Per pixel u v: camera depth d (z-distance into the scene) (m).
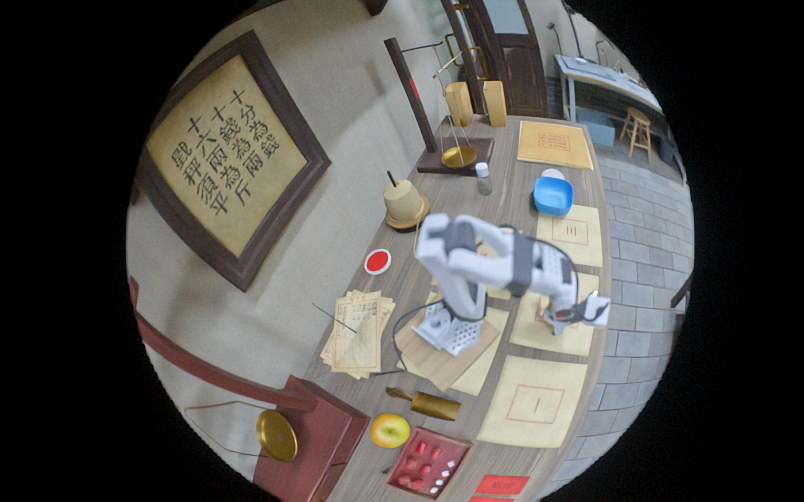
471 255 0.231
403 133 0.714
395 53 0.493
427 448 0.318
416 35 0.663
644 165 1.322
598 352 0.314
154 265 0.187
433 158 0.737
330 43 0.392
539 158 0.621
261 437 0.276
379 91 0.580
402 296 0.530
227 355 0.316
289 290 0.450
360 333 0.479
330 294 0.555
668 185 1.092
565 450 0.224
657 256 0.938
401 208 0.581
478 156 0.679
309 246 0.485
